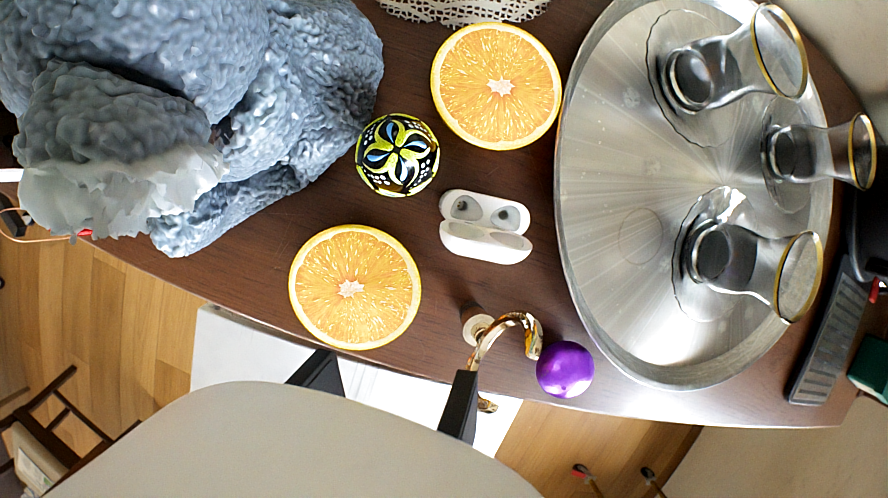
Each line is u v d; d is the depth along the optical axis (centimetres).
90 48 6.2
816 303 23.8
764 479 69.7
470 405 5.8
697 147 22.1
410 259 19.8
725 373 22.4
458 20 21.8
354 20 17.1
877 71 16.1
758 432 83.5
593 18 21.6
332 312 20.2
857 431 42.2
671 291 23.4
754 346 22.8
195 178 8.0
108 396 121.4
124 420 122.6
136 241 24.1
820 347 22.7
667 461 120.8
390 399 39.0
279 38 13.3
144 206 6.4
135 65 7.3
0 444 94.5
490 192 23.2
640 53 21.4
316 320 20.3
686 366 24.1
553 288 23.9
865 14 12.6
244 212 22.1
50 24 5.2
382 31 22.2
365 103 18.3
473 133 19.0
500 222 21.2
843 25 16.1
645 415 25.1
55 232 5.3
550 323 24.2
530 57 18.4
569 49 22.0
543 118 18.8
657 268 23.2
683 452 115.6
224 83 10.2
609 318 23.7
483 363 24.6
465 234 20.0
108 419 123.1
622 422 117.7
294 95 15.0
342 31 16.2
